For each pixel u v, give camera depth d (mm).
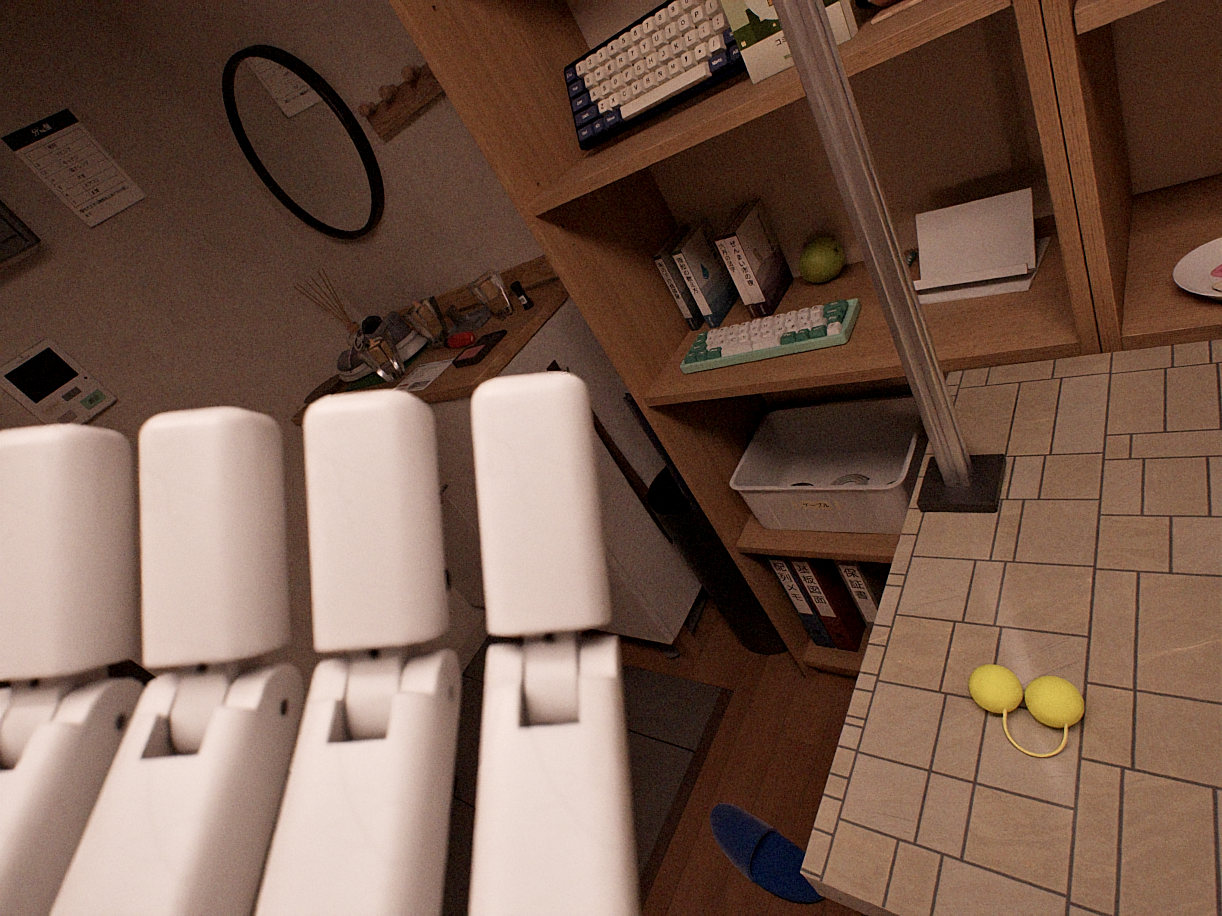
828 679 1418
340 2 1176
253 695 74
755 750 1382
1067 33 504
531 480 73
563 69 960
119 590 81
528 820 62
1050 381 616
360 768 66
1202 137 730
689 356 1025
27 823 67
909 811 411
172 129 1563
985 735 421
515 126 889
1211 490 464
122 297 1477
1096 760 382
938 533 554
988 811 390
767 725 1410
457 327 1488
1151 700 390
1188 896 322
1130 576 448
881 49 574
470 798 1676
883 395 1179
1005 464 568
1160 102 727
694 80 770
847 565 1159
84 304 1427
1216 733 363
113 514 82
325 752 68
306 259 1778
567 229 950
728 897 1197
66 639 75
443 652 77
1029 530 513
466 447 1356
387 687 73
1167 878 330
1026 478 550
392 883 60
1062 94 531
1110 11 488
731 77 759
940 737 434
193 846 63
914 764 429
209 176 1616
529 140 906
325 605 73
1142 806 356
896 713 460
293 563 1717
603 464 1398
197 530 75
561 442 74
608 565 1412
